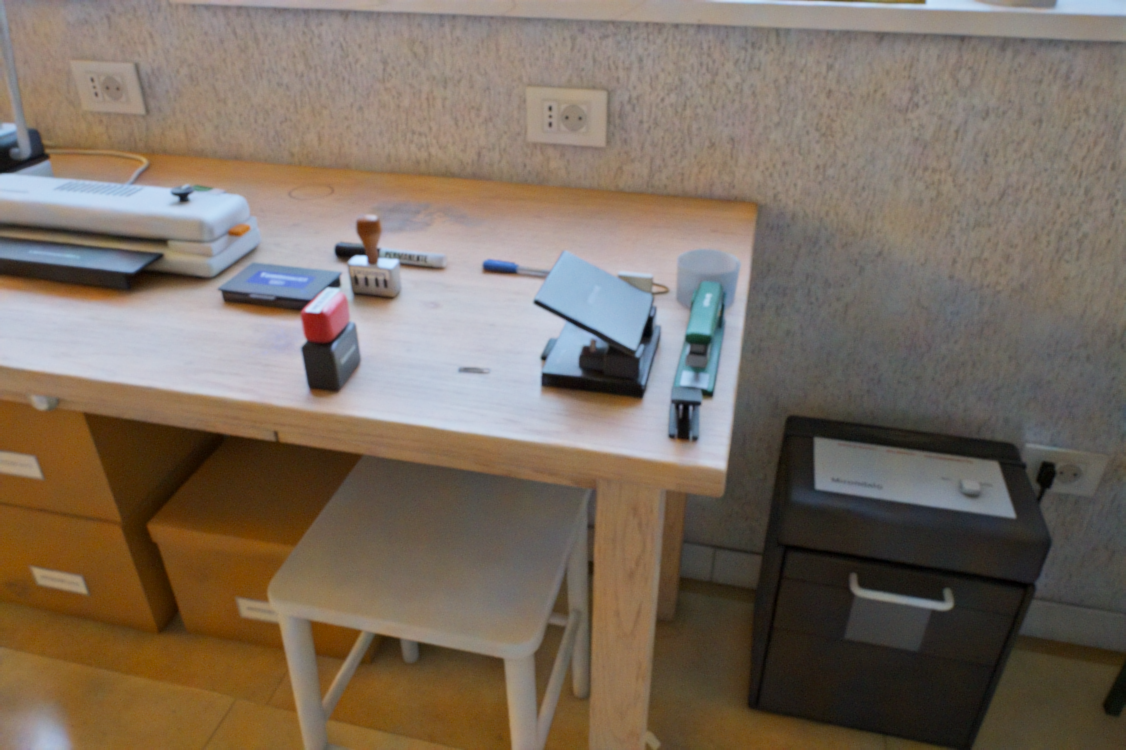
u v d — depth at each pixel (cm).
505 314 88.9
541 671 139.5
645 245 104.9
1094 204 109.5
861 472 115.7
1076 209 110.3
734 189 119.5
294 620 95.6
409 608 92.1
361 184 124.5
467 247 104.3
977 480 114.2
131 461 133.5
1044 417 126.1
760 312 128.2
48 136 142.2
